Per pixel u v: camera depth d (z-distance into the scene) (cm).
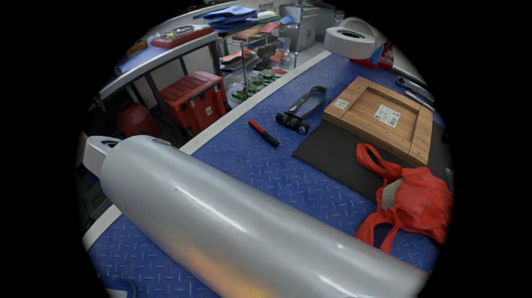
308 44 302.7
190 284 28.2
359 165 40.4
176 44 109.2
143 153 24.4
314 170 40.4
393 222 30.0
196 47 121.9
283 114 48.0
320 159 41.7
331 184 38.2
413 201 27.3
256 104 55.0
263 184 38.8
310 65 70.6
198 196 19.9
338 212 34.6
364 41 39.3
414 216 27.3
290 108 53.1
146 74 104.9
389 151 42.2
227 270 16.7
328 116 47.9
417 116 48.7
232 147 45.3
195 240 18.0
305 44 295.2
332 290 14.4
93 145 26.8
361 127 44.0
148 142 27.1
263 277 15.7
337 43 42.0
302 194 37.1
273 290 15.2
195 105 135.8
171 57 107.7
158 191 20.6
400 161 40.7
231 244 17.1
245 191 21.8
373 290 14.1
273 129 48.6
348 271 15.2
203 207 19.1
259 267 16.0
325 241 17.5
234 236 17.4
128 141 26.3
